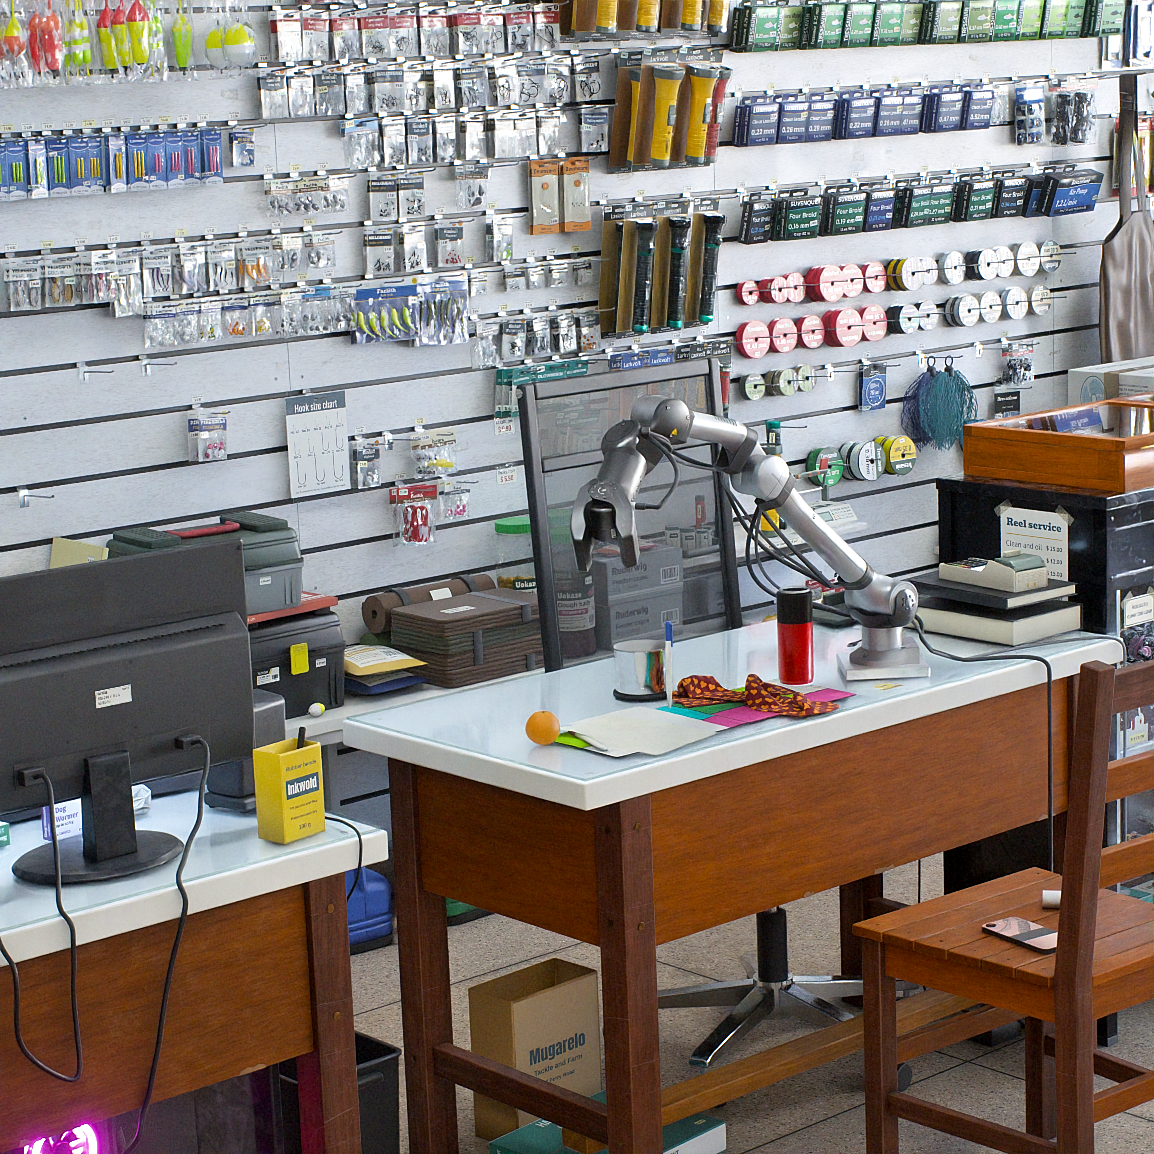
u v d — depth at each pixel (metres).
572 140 5.977
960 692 4.375
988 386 7.008
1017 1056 4.810
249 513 5.378
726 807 4.076
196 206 5.357
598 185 6.043
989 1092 4.651
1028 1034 4.416
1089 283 7.223
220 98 5.364
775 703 4.217
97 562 3.498
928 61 6.705
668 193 6.185
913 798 4.357
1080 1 6.975
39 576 3.442
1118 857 3.874
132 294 5.242
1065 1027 3.887
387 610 5.660
